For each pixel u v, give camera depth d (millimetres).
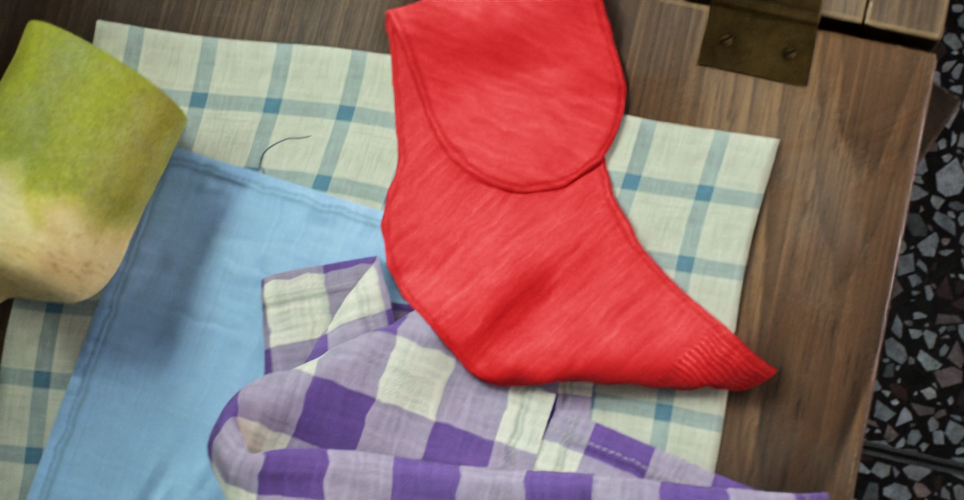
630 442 690
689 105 722
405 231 710
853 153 717
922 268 1475
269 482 656
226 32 733
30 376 706
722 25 728
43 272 646
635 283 699
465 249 705
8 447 701
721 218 712
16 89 665
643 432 696
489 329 693
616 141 719
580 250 704
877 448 1447
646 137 719
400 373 684
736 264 708
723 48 726
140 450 699
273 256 713
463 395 693
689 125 720
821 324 703
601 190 713
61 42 665
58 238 648
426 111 718
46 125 656
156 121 675
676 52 727
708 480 690
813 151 717
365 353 681
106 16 735
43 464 698
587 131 715
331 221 715
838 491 691
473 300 692
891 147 717
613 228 708
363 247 712
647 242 711
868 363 700
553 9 717
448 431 688
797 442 695
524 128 716
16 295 662
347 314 694
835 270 707
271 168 721
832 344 702
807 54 724
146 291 711
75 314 711
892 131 718
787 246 710
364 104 724
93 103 660
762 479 692
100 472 697
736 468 693
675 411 697
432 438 685
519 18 716
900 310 1469
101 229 663
